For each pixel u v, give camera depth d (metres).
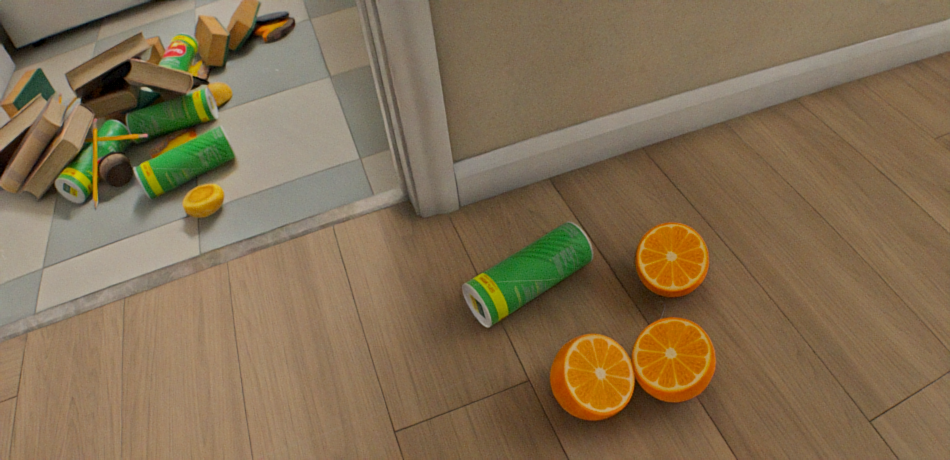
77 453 0.722
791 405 0.686
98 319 0.873
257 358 0.803
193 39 1.331
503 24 0.770
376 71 0.809
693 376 0.652
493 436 0.703
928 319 0.740
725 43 0.935
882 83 1.100
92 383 0.794
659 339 0.693
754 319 0.773
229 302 0.873
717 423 0.683
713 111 1.023
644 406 0.709
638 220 0.909
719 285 0.815
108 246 0.980
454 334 0.803
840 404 0.678
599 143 0.975
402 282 0.870
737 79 0.999
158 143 1.145
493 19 0.760
